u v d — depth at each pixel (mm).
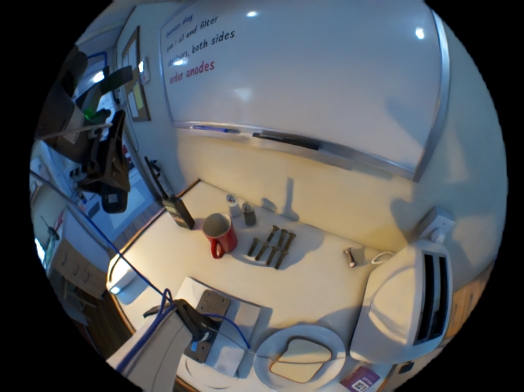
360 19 90
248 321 234
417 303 88
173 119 460
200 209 506
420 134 149
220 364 137
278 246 390
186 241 403
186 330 118
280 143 259
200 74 291
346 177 295
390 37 85
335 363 126
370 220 320
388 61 117
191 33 211
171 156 680
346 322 215
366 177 269
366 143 221
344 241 393
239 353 168
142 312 198
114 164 116
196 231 434
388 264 225
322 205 376
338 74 177
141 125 714
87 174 77
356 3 68
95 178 88
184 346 88
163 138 620
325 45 153
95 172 87
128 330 363
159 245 380
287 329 213
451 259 179
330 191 338
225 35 199
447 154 129
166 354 52
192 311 166
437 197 179
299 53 181
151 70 370
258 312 252
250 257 374
